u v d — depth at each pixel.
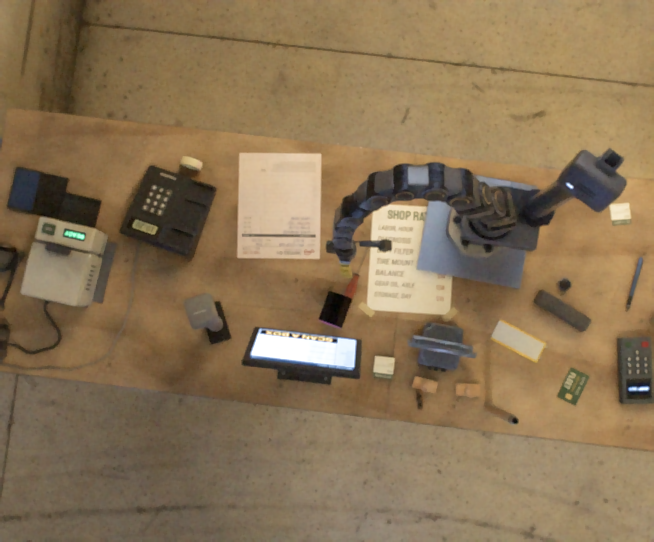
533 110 3.032
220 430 2.967
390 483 2.941
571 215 2.048
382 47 3.062
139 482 2.959
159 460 2.964
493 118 3.033
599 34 3.049
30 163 2.086
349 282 2.028
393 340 2.034
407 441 2.951
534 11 3.060
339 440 2.956
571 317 1.981
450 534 2.923
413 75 3.051
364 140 3.037
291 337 1.893
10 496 2.965
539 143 3.022
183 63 3.073
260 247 2.057
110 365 2.043
